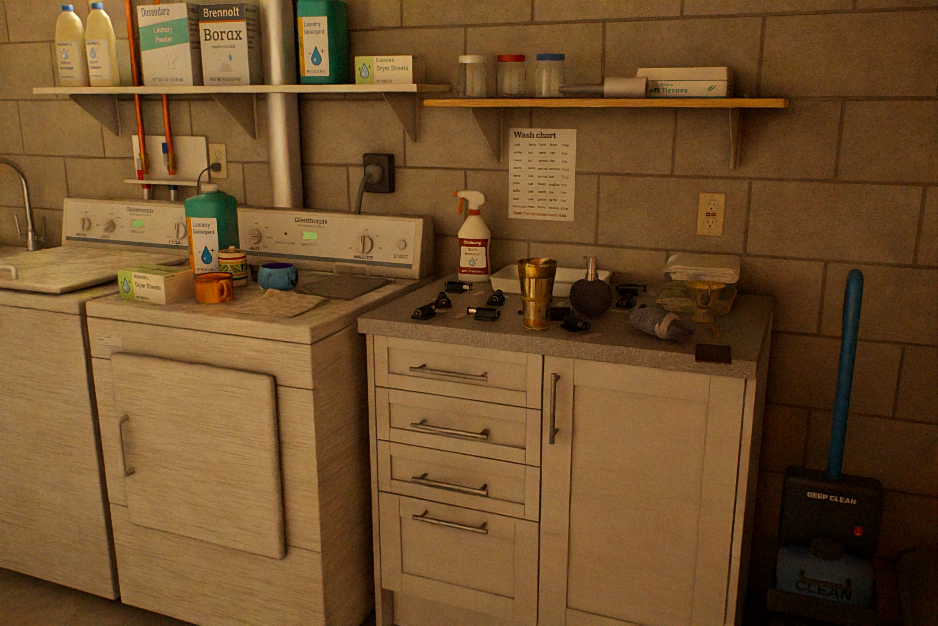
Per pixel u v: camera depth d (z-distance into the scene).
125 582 2.326
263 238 2.574
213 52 2.494
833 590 1.717
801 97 2.072
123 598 2.346
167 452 2.095
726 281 1.989
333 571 2.086
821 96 2.054
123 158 2.963
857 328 1.709
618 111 2.253
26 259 2.561
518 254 2.463
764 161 2.140
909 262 2.065
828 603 1.720
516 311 2.048
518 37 2.312
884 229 2.069
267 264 2.288
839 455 1.780
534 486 1.962
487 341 1.875
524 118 2.359
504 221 2.456
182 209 2.690
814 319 2.183
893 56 1.975
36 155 3.123
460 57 2.226
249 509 2.032
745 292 2.235
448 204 2.513
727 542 1.808
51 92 2.712
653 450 1.833
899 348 2.120
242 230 2.603
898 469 2.190
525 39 2.305
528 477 1.962
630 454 1.856
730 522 1.795
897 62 1.974
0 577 2.536
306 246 2.515
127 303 2.111
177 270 2.145
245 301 2.131
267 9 2.479
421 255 2.379
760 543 2.383
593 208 2.343
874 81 2.002
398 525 2.144
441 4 2.375
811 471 1.832
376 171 2.504
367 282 2.324
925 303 2.072
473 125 2.423
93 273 2.351
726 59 2.118
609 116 2.266
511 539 2.021
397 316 2.001
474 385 1.961
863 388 2.176
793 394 2.249
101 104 2.857
